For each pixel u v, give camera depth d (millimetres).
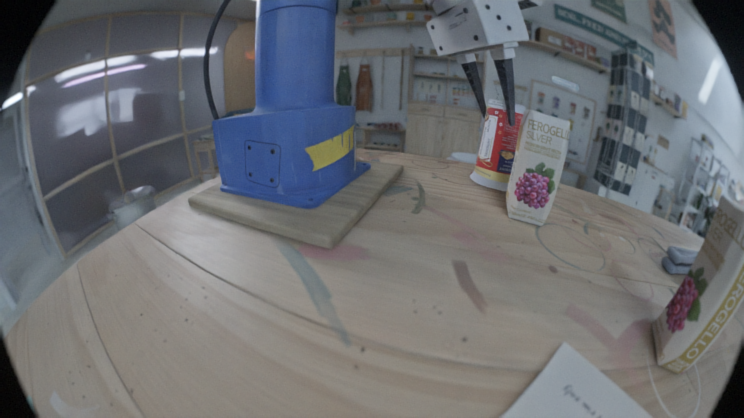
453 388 75
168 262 129
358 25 2826
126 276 108
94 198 1365
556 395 60
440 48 235
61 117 1395
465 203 228
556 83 2376
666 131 1609
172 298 103
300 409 66
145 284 106
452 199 236
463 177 304
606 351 72
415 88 3213
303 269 137
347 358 89
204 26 2188
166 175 2337
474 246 163
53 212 1079
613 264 135
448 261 148
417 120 3143
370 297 120
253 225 173
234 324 97
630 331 76
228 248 151
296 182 193
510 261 147
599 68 1825
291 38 149
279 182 191
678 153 1577
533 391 65
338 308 113
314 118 174
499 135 245
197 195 209
